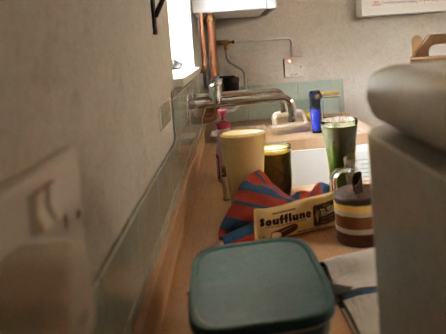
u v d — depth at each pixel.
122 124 0.506
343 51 2.207
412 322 0.277
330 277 0.654
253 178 0.900
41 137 0.290
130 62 0.572
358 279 0.638
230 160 0.920
